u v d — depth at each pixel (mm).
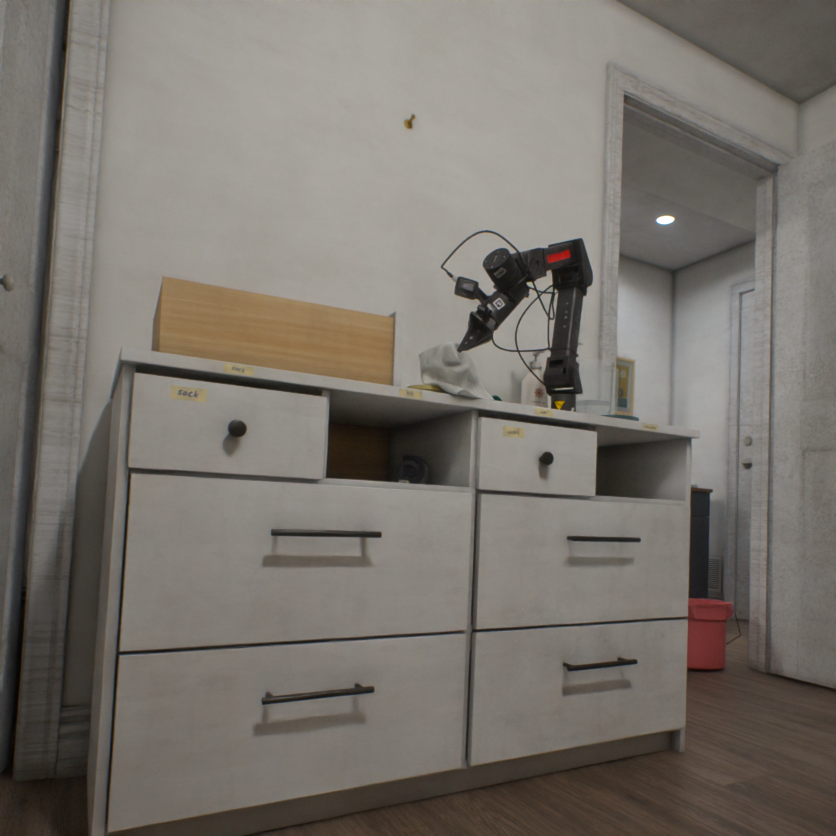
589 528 1525
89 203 1445
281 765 1158
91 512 1446
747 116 2621
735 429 4157
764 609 2661
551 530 1470
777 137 2715
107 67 1484
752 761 1636
